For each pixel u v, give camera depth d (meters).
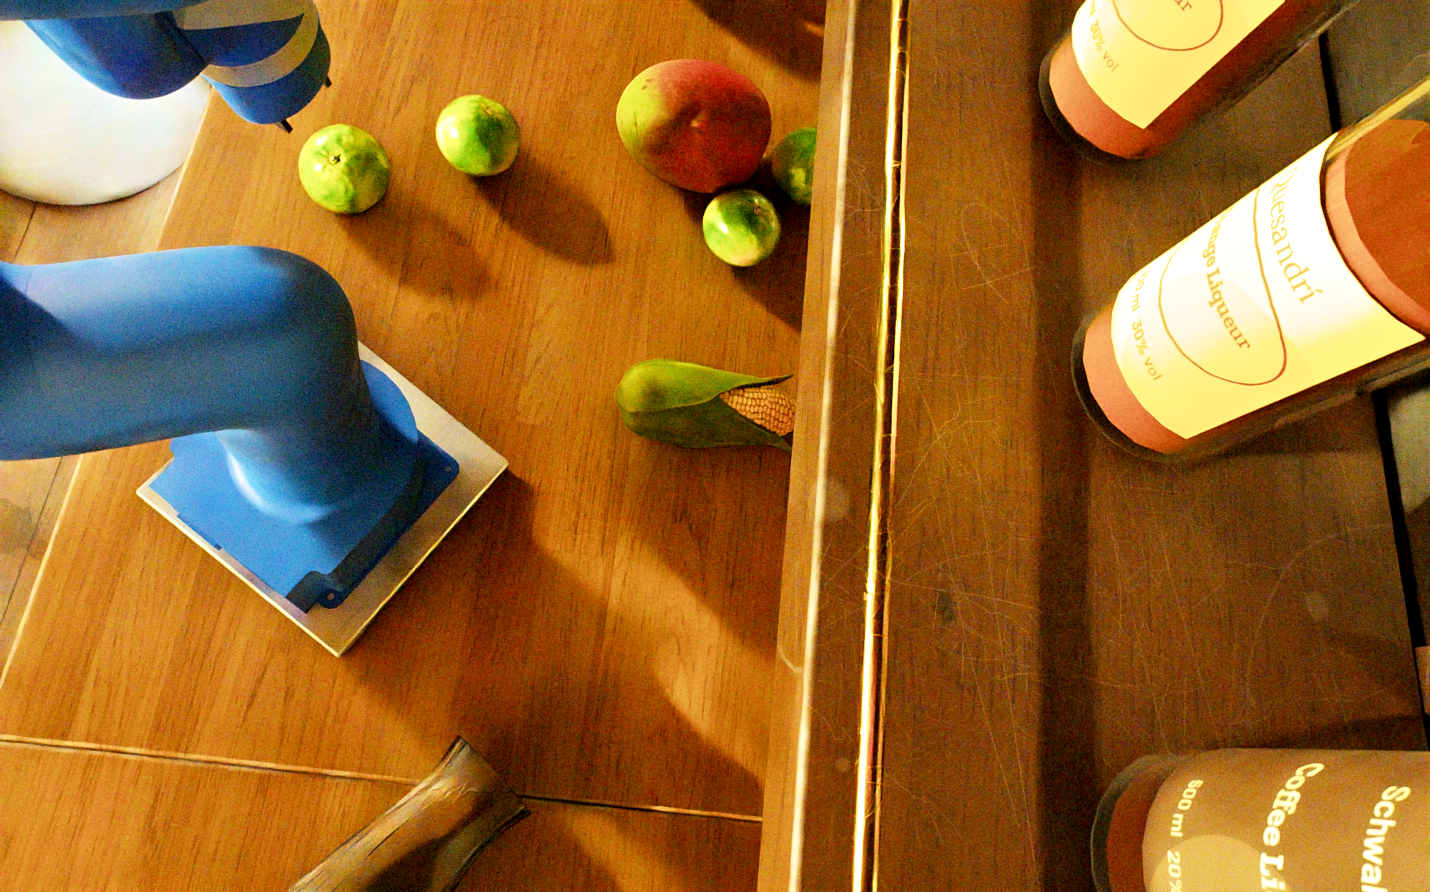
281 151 0.720
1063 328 0.341
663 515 0.700
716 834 0.638
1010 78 0.375
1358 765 0.213
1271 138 0.399
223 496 0.545
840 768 0.272
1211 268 0.263
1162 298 0.282
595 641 0.660
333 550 0.550
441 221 0.733
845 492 0.300
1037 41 0.385
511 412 0.697
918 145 0.352
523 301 0.728
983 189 0.353
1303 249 0.233
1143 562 0.318
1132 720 0.299
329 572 0.546
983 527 0.308
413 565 0.630
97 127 1.367
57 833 0.552
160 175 1.589
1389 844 0.188
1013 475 0.317
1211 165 0.386
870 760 0.241
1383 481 0.354
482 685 0.633
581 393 0.715
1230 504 0.334
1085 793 0.287
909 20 0.326
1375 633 0.331
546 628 0.655
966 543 0.305
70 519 0.606
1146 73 0.320
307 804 0.587
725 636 0.682
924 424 0.315
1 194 1.543
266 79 0.512
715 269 0.776
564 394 0.712
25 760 0.559
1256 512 0.336
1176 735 0.301
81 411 0.364
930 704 0.285
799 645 0.289
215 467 0.549
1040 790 0.284
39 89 1.254
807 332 0.344
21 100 1.259
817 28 0.885
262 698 0.599
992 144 0.361
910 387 0.318
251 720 0.594
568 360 0.721
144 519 0.616
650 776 0.640
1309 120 0.409
